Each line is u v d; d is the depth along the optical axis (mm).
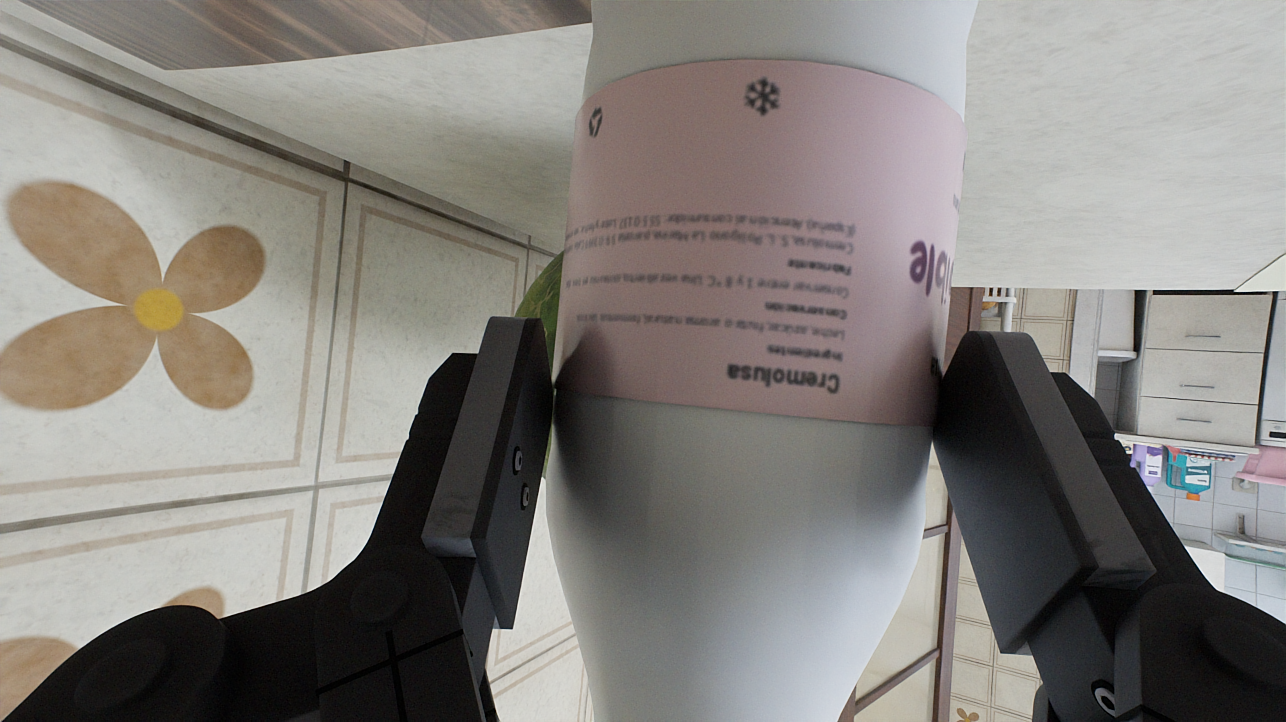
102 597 269
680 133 90
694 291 89
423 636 64
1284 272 373
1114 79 178
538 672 537
